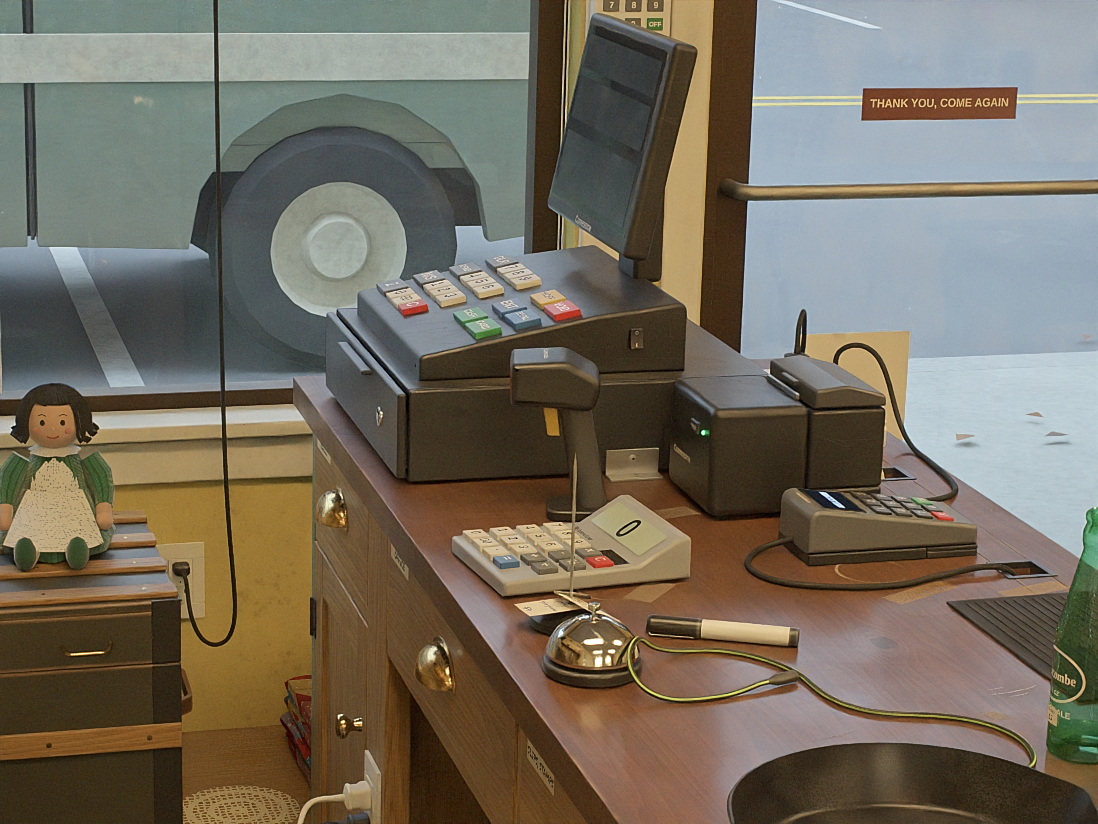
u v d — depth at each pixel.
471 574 2.410
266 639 3.729
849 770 1.889
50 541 3.244
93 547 3.280
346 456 2.823
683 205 3.721
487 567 2.379
